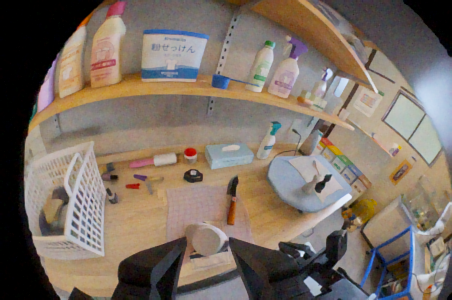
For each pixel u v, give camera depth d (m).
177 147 0.607
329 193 0.668
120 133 0.411
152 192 0.446
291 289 0.054
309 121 0.939
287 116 0.810
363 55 0.384
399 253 1.168
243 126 0.726
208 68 0.425
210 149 0.650
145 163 0.496
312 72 0.620
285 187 0.592
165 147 0.573
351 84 1.964
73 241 0.108
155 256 0.060
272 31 0.386
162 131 0.523
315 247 1.445
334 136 2.554
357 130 2.114
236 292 0.340
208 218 0.469
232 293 0.334
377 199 1.928
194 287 0.834
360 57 0.410
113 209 0.339
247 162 0.748
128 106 0.364
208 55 0.385
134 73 0.285
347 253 1.484
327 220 1.821
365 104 1.857
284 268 0.064
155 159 0.510
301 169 0.737
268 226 0.527
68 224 0.104
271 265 0.064
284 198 0.549
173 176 0.541
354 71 0.502
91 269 0.173
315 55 0.536
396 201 1.463
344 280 0.057
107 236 0.272
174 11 0.200
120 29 0.099
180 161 0.613
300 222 0.588
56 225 0.118
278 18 0.303
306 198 0.585
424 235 0.732
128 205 0.377
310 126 0.989
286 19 0.292
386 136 1.668
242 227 0.489
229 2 0.242
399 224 1.238
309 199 0.587
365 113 1.904
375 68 1.458
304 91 0.566
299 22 0.281
